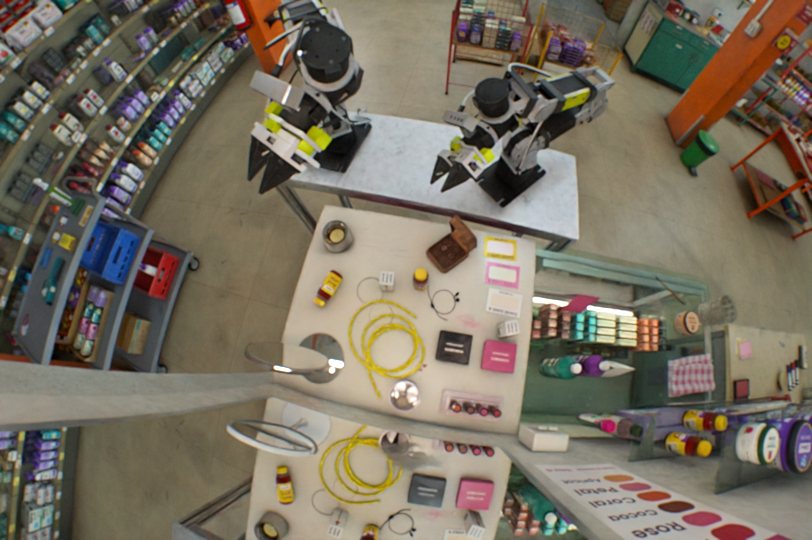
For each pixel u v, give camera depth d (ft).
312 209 5.954
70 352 3.821
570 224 2.446
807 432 0.439
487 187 2.536
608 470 1.039
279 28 6.955
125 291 3.452
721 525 0.374
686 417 1.156
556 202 2.530
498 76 7.771
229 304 5.150
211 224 5.833
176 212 5.976
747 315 4.975
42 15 1.709
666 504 0.597
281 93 0.918
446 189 1.725
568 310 2.169
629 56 9.105
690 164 6.567
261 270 5.432
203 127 7.124
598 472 1.024
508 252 2.368
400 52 8.222
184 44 6.464
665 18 5.950
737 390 2.090
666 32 6.420
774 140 8.252
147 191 6.036
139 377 1.053
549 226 2.435
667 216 6.033
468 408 1.715
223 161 6.544
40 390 0.422
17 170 2.613
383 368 2.002
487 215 2.466
